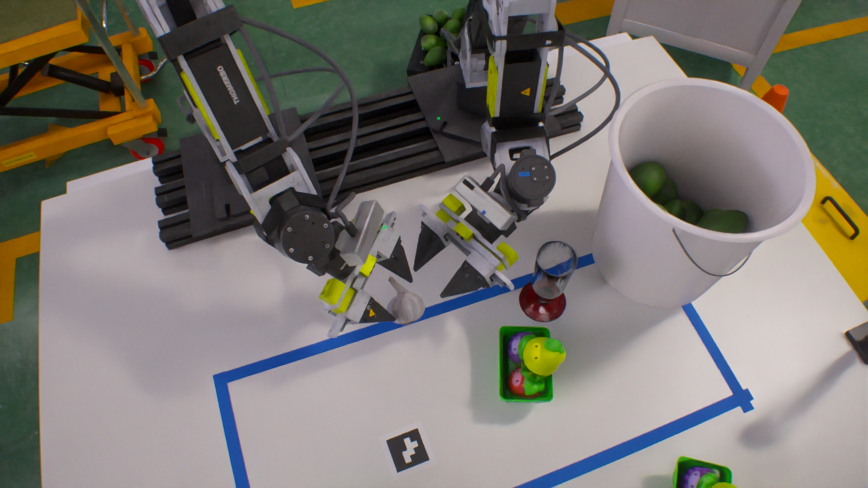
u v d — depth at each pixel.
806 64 2.331
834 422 0.794
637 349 0.864
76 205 1.030
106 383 0.853
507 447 0.795
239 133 0.676
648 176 0.882
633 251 0.796
